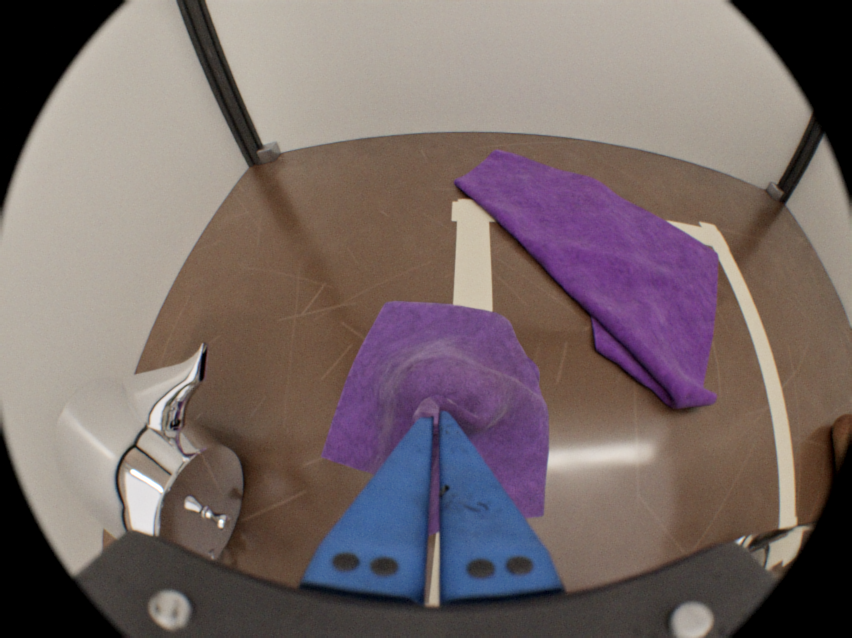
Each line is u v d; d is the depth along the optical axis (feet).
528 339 0.782
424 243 0.987
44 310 0.440
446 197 1.102
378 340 0.810
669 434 0.599
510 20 0.850
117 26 0.346
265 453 0.684
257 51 0.958
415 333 0.798
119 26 0.355
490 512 0.188
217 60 0.898
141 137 0.728
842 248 0.579
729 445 0.539
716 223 0.956
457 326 0.761
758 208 1.013
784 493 0.395
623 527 0.510
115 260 0.739
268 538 0.568
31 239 0.358
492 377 0.564
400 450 0.309
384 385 0.683
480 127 1.347
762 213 0.992
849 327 0.551
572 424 0.657
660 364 0.624
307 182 1.276
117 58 0.440
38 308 0.414
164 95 0.760
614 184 1.096
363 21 0.893
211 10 0.692
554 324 0.796
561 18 0.791
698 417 0.602
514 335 0.717
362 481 0.639
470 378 0.559
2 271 0.257
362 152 1.360
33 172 0.301
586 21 0.770
